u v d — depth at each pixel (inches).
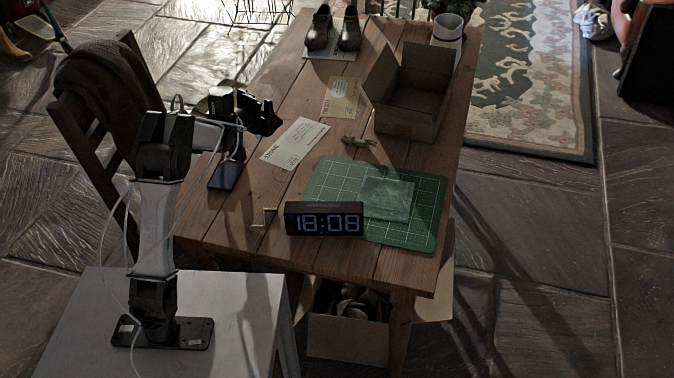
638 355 74.03
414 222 52.69
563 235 88.77
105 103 58.95
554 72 120.56
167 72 125.56
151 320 40.93
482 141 104.91
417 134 60.60
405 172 57.65
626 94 112.13
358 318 70.15
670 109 110.96
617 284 81.98
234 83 94.20
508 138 105.33
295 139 62.02
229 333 43.59
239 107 52.90
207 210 54.66
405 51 65.24
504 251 86.75
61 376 41.49
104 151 106.35
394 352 60.54
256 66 126.28
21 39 136.73
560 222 90.76
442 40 65.65
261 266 85.79
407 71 66.90
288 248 50.97
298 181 57.27
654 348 74.71
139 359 42.25
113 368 41.80
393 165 58.64
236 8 138.84
